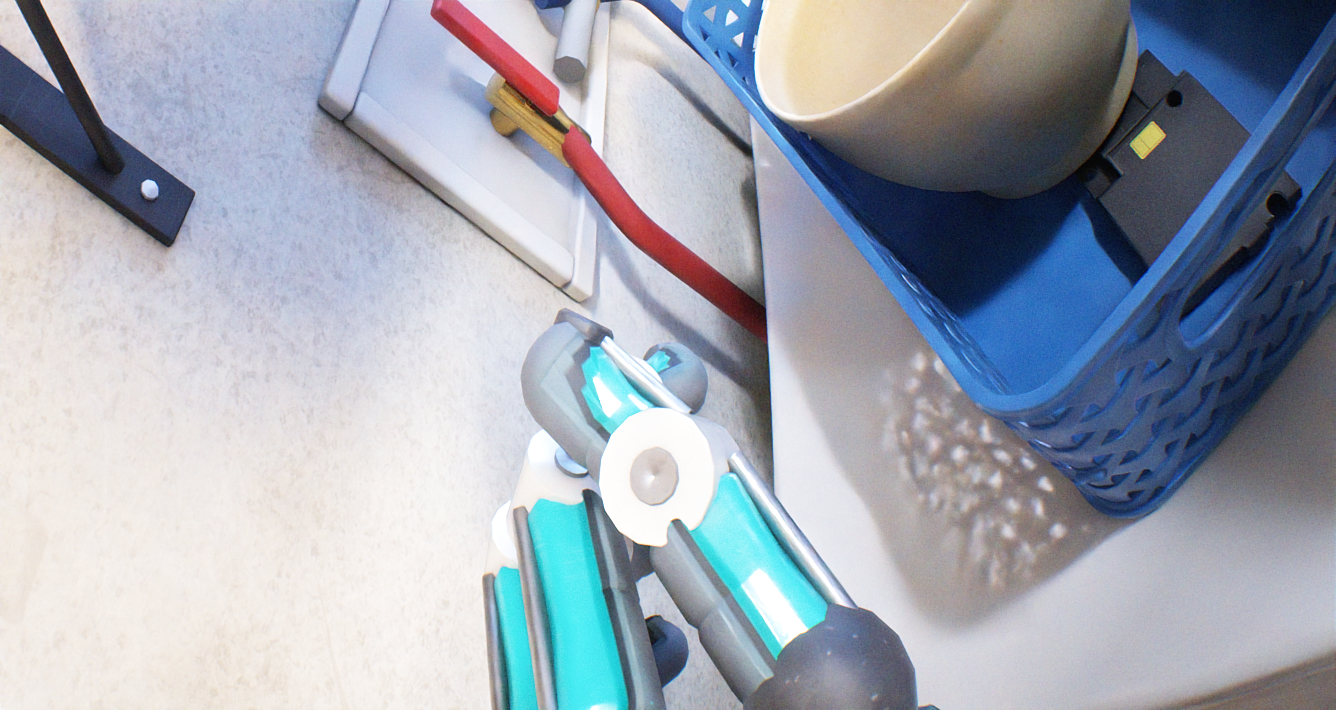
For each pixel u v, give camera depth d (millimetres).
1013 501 240
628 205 439
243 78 377
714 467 65
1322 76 128
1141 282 149
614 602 69
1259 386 176
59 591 230
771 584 59
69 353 271
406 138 406
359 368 342
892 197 357
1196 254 144
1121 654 180
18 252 276
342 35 425
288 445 305
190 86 357
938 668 230
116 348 282
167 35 361
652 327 477
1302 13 206
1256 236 189
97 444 262
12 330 262
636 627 67
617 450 71
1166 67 240
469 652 305
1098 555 203
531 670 78
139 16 357
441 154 416
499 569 90
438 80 456
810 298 380
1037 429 170
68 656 222
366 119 396
